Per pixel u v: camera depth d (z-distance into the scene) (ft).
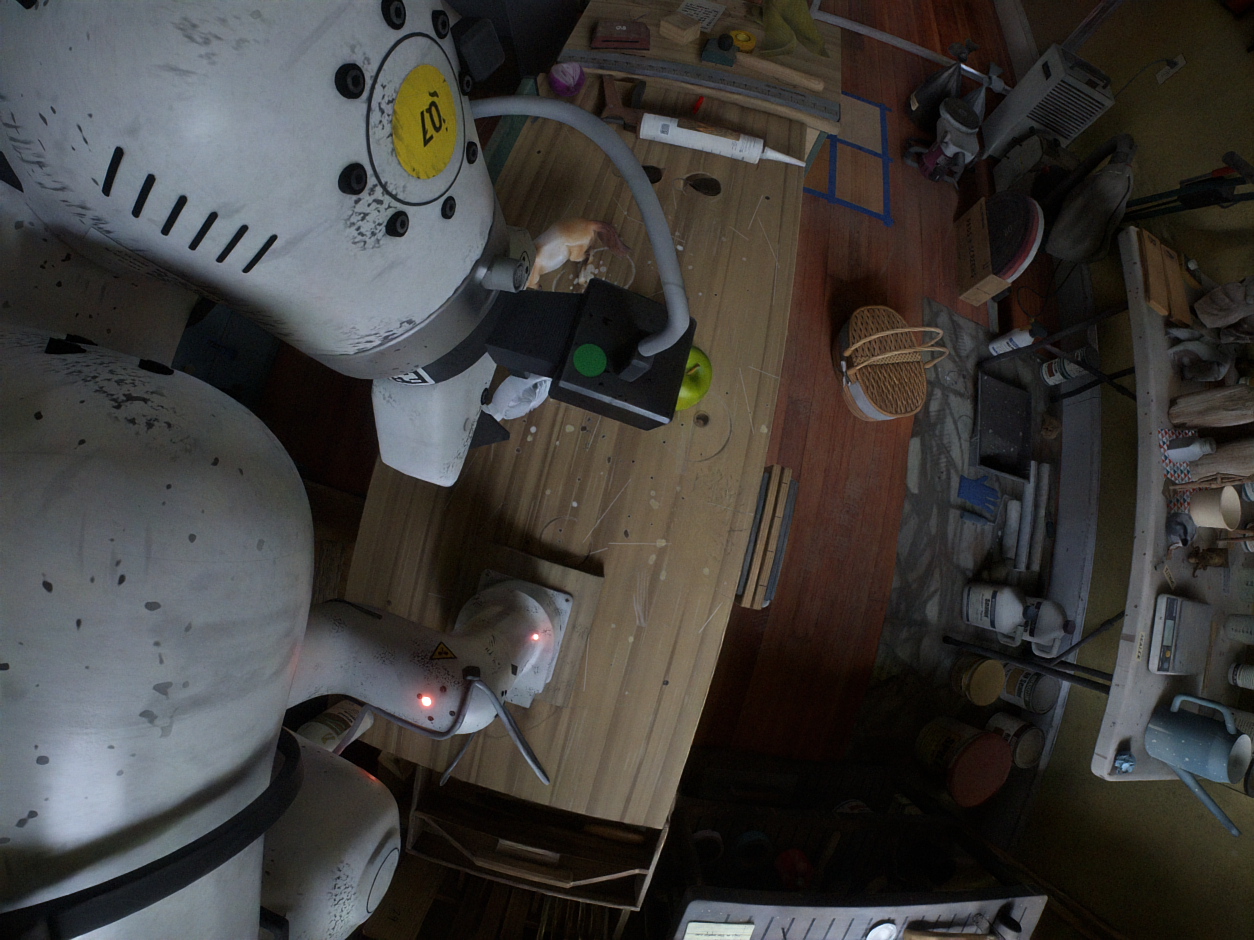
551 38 4.382
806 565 4.506
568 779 1.836
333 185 0.173
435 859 2.036
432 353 0.381
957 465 4.596
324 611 0.948
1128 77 3.300
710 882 2.845
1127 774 1.899
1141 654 1.998
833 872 2.829
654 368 0.480
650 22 2.350
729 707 4.349
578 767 1.843
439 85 0.194
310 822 0.362
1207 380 2.060
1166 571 2.059
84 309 0.210
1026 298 4.862
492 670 1.059
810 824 2.895
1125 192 2.704
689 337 0.493
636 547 1.954
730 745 4.298
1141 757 1.908
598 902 2.001
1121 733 1.941
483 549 1.900
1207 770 1.468
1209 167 2.509
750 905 1.904
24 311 0.169
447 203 0.255
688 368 1.759
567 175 2.174
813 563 4.506
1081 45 3.948
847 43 5.444
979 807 4.085
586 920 2.370
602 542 1.958
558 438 2.010
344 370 0.370
